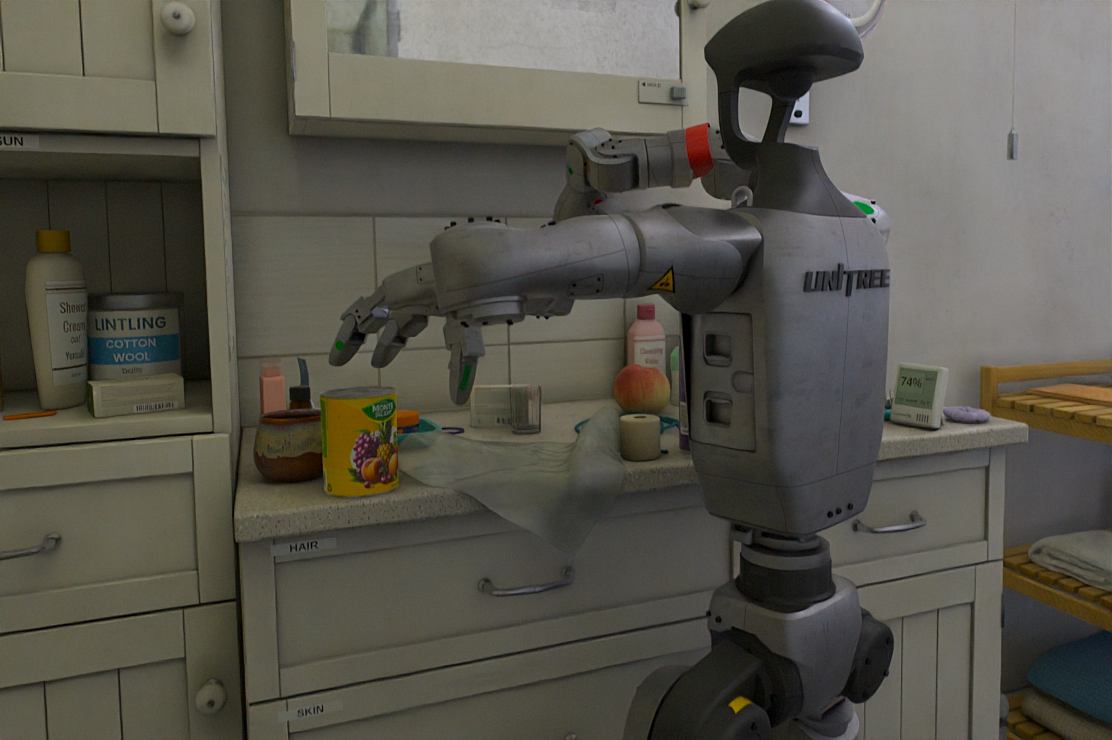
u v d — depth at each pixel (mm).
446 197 1322
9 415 894
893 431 1136
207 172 885
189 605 896
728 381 742
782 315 704
